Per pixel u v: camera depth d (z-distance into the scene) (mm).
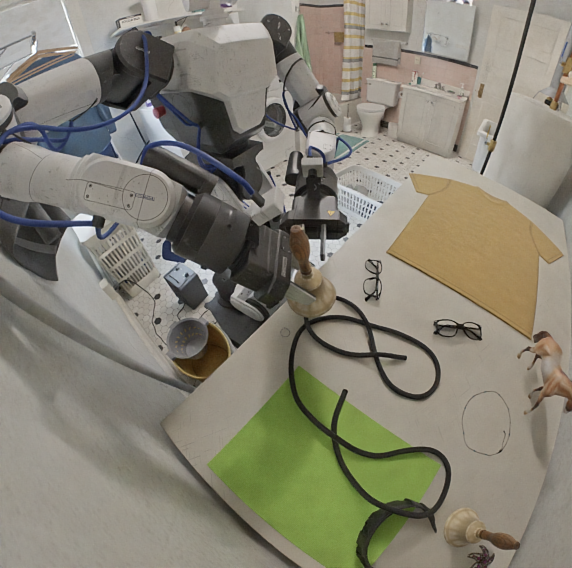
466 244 706
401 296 617
